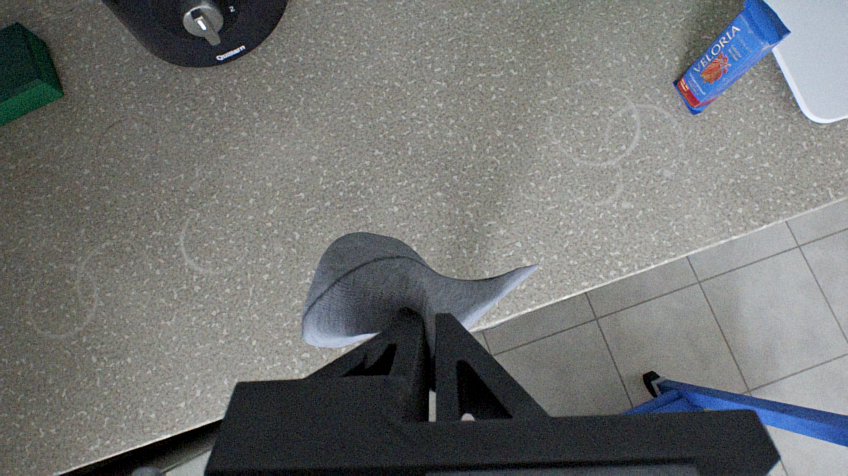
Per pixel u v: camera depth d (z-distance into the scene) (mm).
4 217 449
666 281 1295
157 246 437
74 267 436
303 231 434
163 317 424
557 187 433
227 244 435
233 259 432
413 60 465
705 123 440
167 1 372
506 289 170
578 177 434
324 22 478
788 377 1232
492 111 451
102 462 1148
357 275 135
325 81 464
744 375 1237
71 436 406
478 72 460
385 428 76
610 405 1236
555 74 456
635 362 1256
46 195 452
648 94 448
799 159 429
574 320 1284
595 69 455
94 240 441
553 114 448
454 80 459
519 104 451
